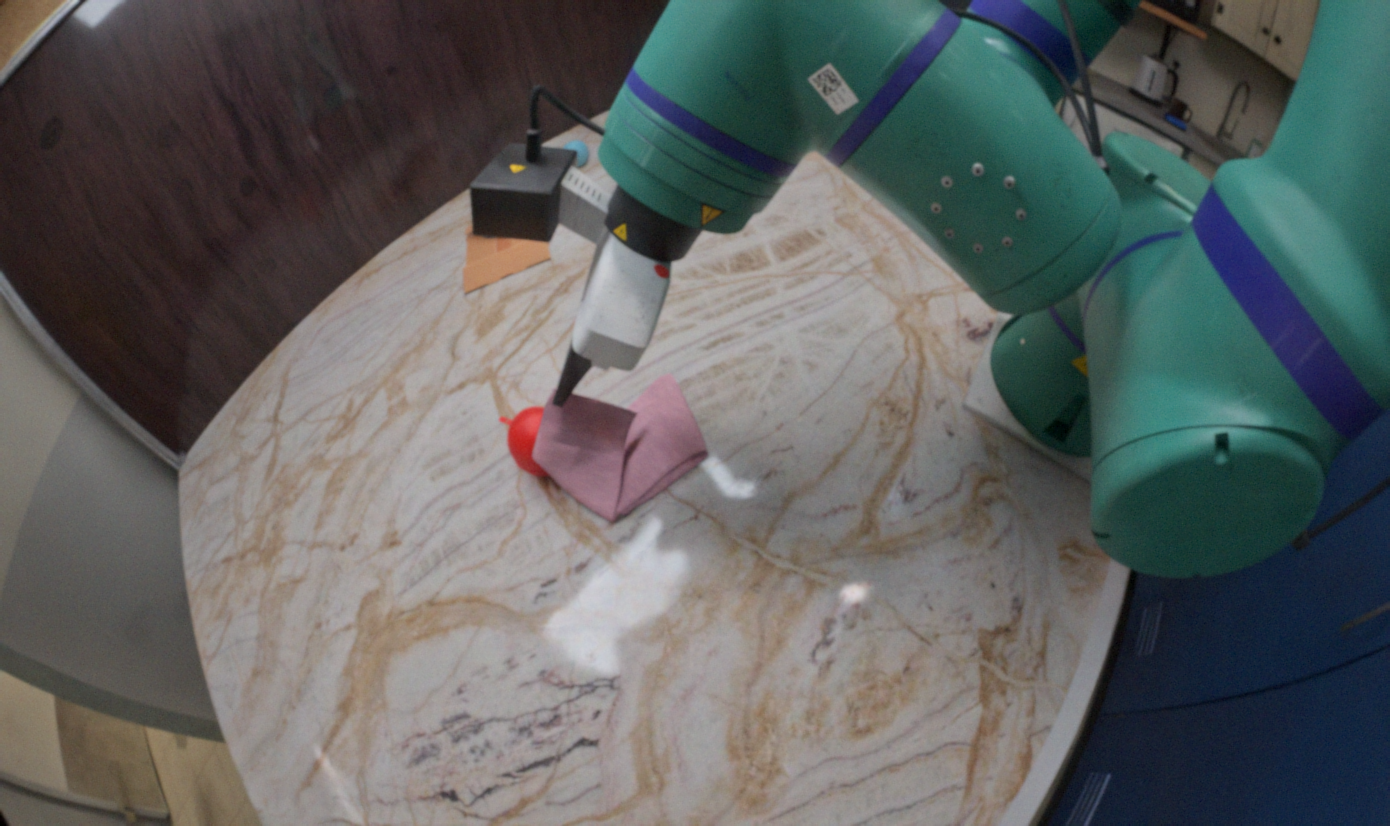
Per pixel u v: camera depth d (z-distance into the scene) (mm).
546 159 227
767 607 351
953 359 476
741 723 297
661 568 380
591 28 888
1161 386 151
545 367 532
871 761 265
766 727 293
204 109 335
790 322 532
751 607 353
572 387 352
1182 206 178
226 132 397
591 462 412
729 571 373
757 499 409
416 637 350
